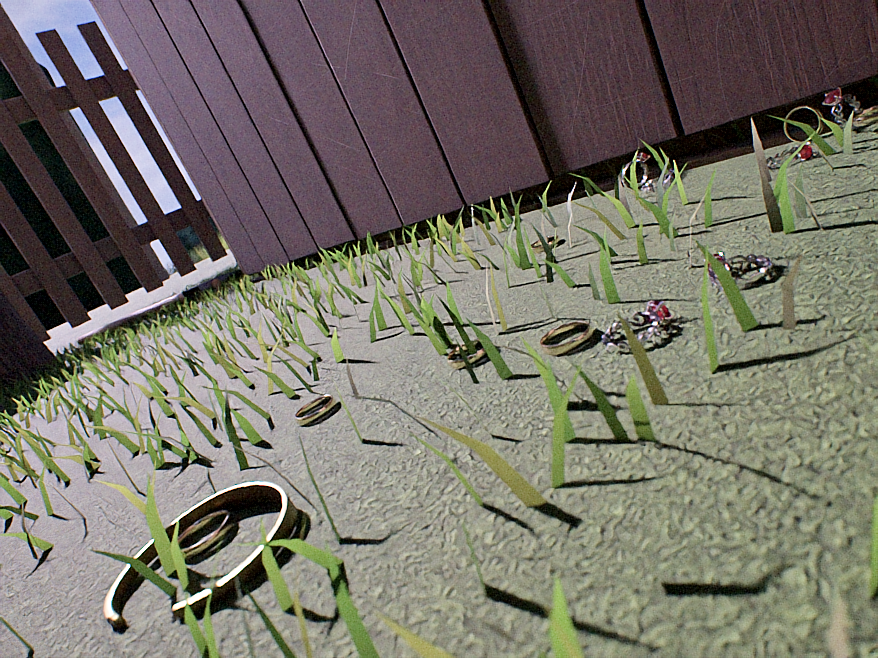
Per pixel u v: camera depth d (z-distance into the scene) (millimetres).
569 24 416
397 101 585
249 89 785
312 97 689
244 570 165
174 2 814
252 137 848
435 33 506
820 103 351
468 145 544
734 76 357
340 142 694
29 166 1885
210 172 1032
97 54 2000
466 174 565
